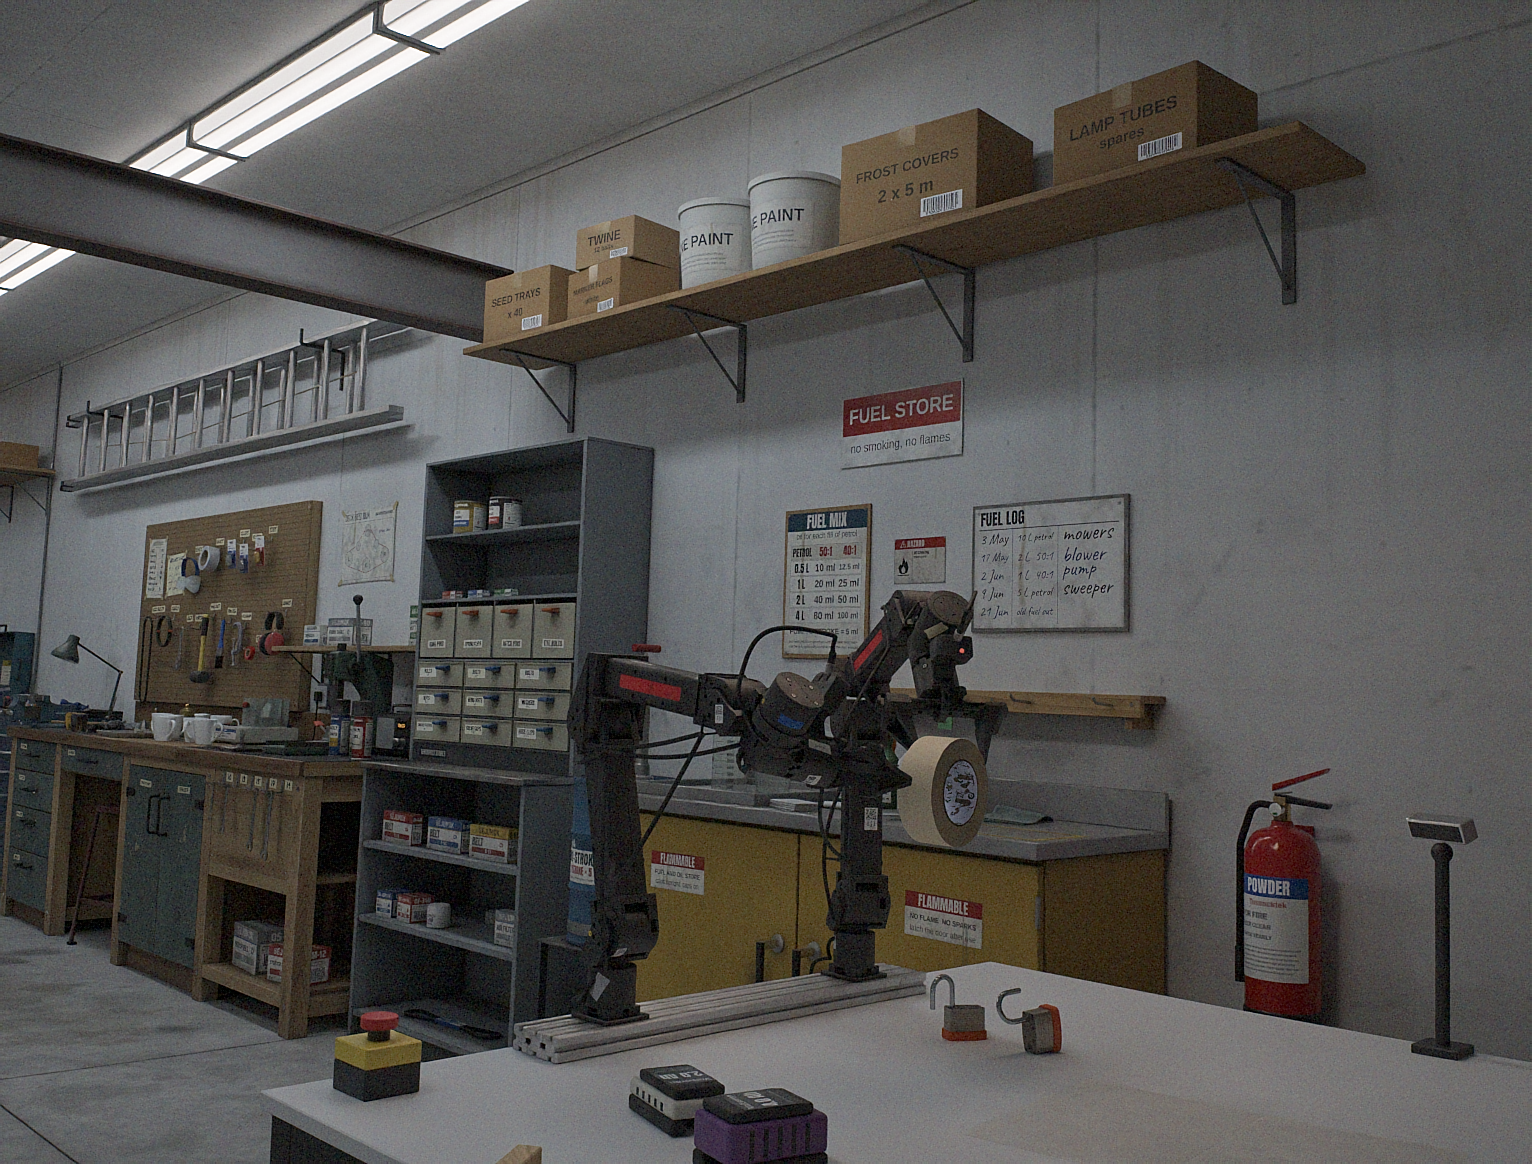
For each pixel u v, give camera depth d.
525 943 4.132
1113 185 3.065
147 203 4.400
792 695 1.583
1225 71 3.240
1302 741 2.967
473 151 5.075
